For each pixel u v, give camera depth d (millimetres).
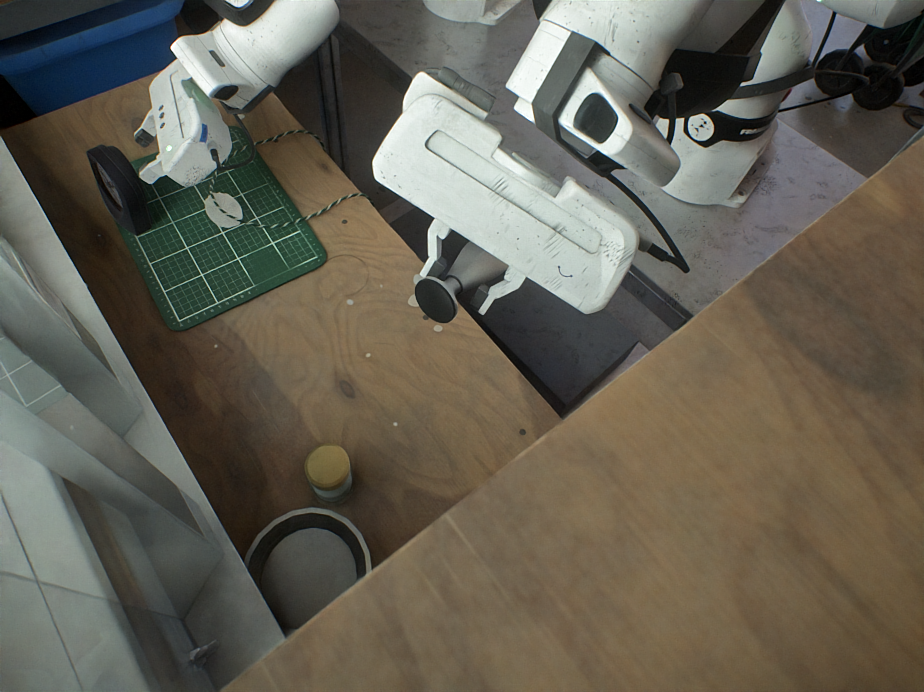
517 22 1052
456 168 420
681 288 786
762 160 905
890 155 2203
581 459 182
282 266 784
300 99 2139
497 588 162
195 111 674
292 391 701
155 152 872
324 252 799
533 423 701
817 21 2606
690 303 775
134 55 1007
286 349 728
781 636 161
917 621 165
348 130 2078
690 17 357
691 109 463
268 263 784
